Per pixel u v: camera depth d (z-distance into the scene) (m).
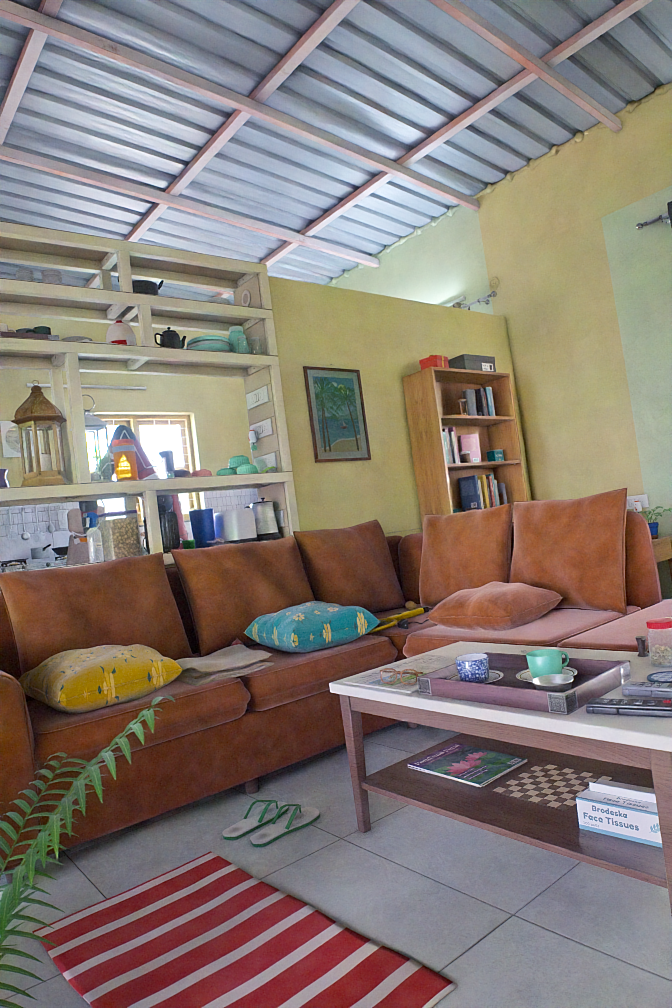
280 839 1.877
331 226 5.596
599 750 1.259
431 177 4.939
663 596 4.262
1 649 2.375
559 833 1.410
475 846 1.691
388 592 3.303
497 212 5.025
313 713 2.394
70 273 6.041
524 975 1.176
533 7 3.315
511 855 1.619
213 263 3.405
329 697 2.448
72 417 2.873
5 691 1.749
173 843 1.929
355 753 1.855
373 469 4.009
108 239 3.053
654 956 1.170
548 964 1.196
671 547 4.104
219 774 2.135
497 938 1.298
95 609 2.408
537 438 4.923
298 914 1.470
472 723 1.509
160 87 3.779
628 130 4.166
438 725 1.595
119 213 5.087
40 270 5.962
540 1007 1.088
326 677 2.405
